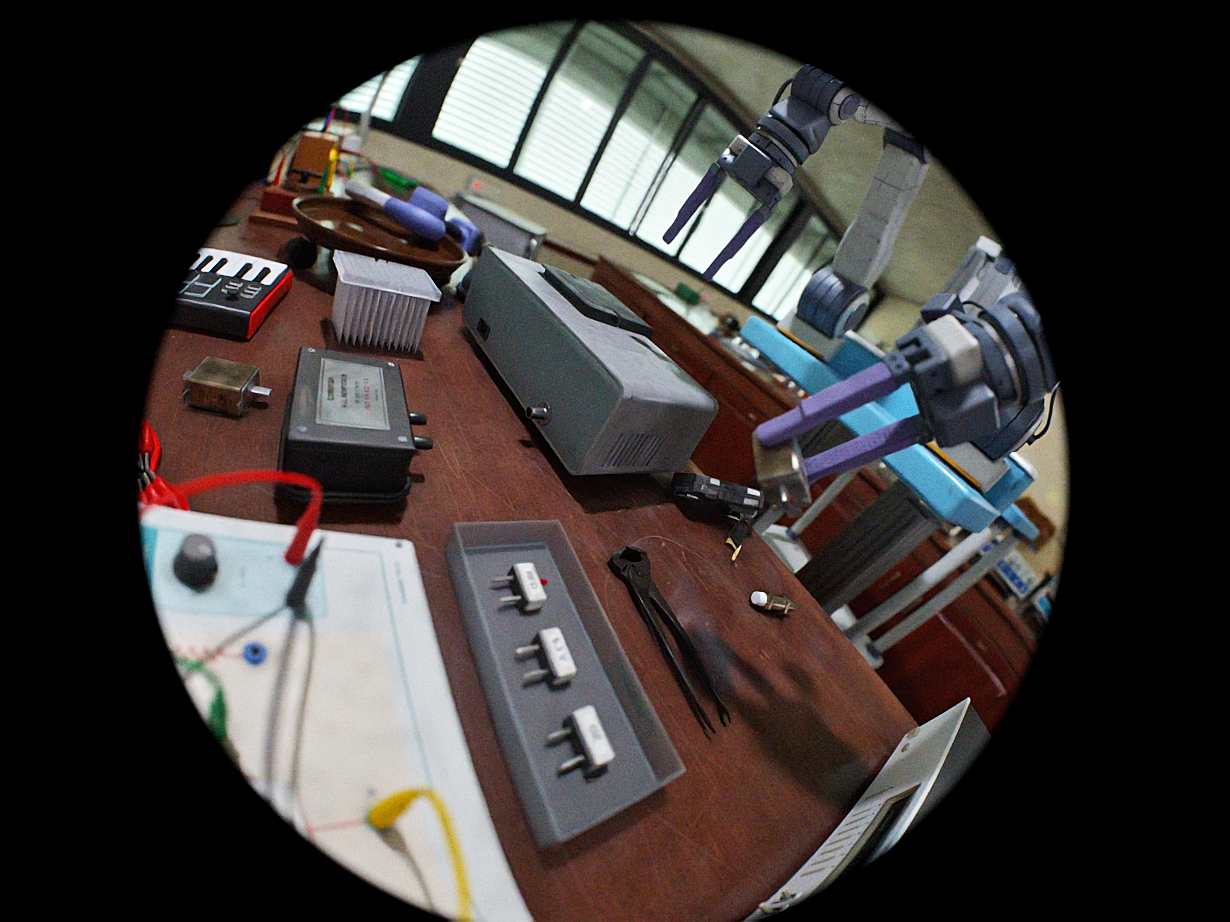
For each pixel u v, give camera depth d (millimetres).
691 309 2608
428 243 752
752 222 449
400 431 314
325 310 521
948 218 2953
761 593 473
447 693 221
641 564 423
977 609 1228
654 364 516
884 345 6077
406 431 317
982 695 1173
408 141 2184
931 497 466
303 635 189
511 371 556
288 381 387
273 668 168
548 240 3117
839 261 682
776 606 477
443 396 502
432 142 2258
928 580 742
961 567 1262
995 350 207
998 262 540
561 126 3460
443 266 627
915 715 1345
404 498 354
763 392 1845
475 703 255
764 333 760
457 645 279
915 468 489
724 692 359
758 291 4734
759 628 454
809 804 304
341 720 173
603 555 423
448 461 418
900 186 533
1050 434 4582
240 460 295
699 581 468
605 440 443
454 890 146
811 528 1674
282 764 142
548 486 467
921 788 244
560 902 187
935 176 2433
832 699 419
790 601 497
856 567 749
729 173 436
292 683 169
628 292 2488
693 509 591
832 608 814
